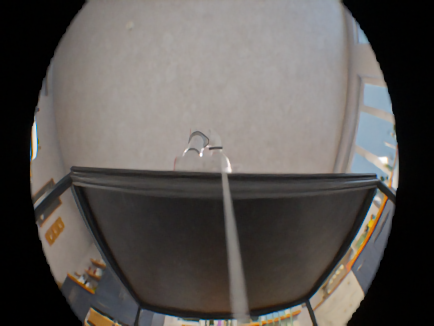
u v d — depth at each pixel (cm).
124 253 57.4
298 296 83.0
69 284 127.2
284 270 62.5
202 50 153.5
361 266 86.9
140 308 81.7
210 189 38.4
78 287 133.3
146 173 40.8
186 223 48.0
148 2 123.3
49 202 25.7
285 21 133.9
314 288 79.6
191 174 41.0
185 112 182.2
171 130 190.8
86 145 195.0
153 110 180.0
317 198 45.0
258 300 76.9
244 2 128.2
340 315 98.0
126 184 38.1
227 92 173.1
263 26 139.7
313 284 77.0
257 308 84.0
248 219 47.4
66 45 120.0
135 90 168.6
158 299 77.5
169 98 174.9
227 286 66.1
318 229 51.7
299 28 135.2
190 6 130.8
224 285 65.5
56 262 140.3
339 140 192.8
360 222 50.0
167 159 206.5
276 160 207.4
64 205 200.6
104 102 171.0
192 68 161.7
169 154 203.7
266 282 66.3
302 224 49.6
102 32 129.8
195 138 82.9
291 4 122.2
